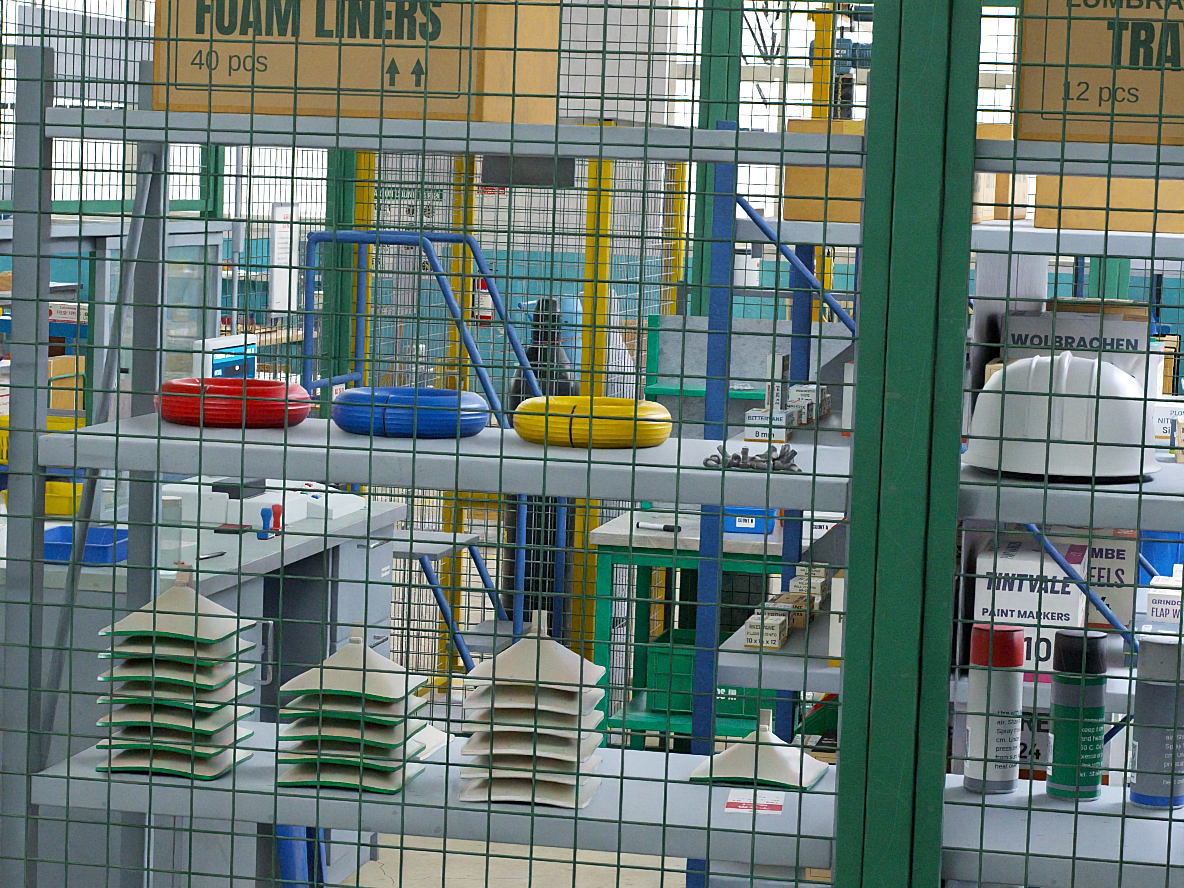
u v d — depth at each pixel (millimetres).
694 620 9040
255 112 3523
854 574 3316
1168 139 3314
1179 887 3328
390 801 3518
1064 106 3242
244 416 3455
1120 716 6777
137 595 3973
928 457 3283
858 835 3337
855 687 3325
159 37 3444
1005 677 3677
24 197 3533
